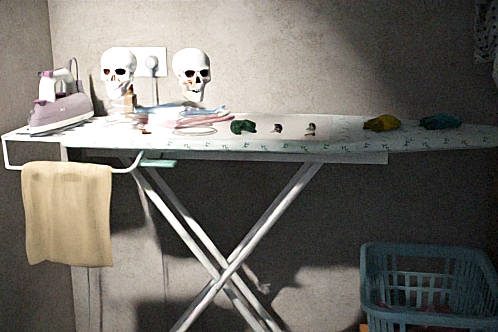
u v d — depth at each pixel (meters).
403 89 1.712
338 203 1.821
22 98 1.701
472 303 1.714
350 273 1.866
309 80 1.751
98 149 1.453
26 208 1.442
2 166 1.611
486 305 1.573
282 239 1.878
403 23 1.671
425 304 1.848
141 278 1.993
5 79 1.614
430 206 1.776
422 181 1.763
